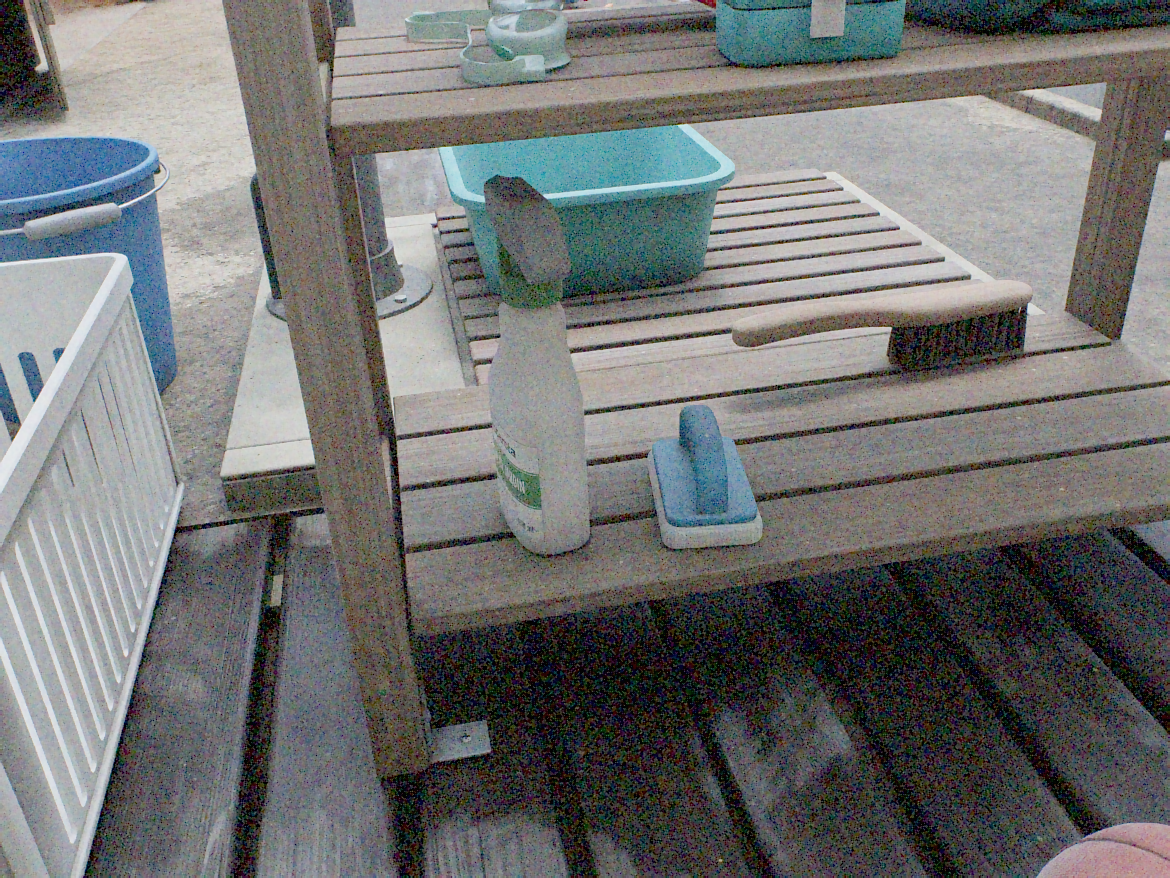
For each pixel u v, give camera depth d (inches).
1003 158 75.02
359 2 164.93
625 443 32.53
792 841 25.42
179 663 32.06
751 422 33.29
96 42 140.56
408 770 27.49
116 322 33.92
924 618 33.45
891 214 61.13
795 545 27.52
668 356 43.56
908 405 33.77
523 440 26.00
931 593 33.27
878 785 27.45
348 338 21.69
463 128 20.46
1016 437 31.73
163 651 32.59
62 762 24.93
